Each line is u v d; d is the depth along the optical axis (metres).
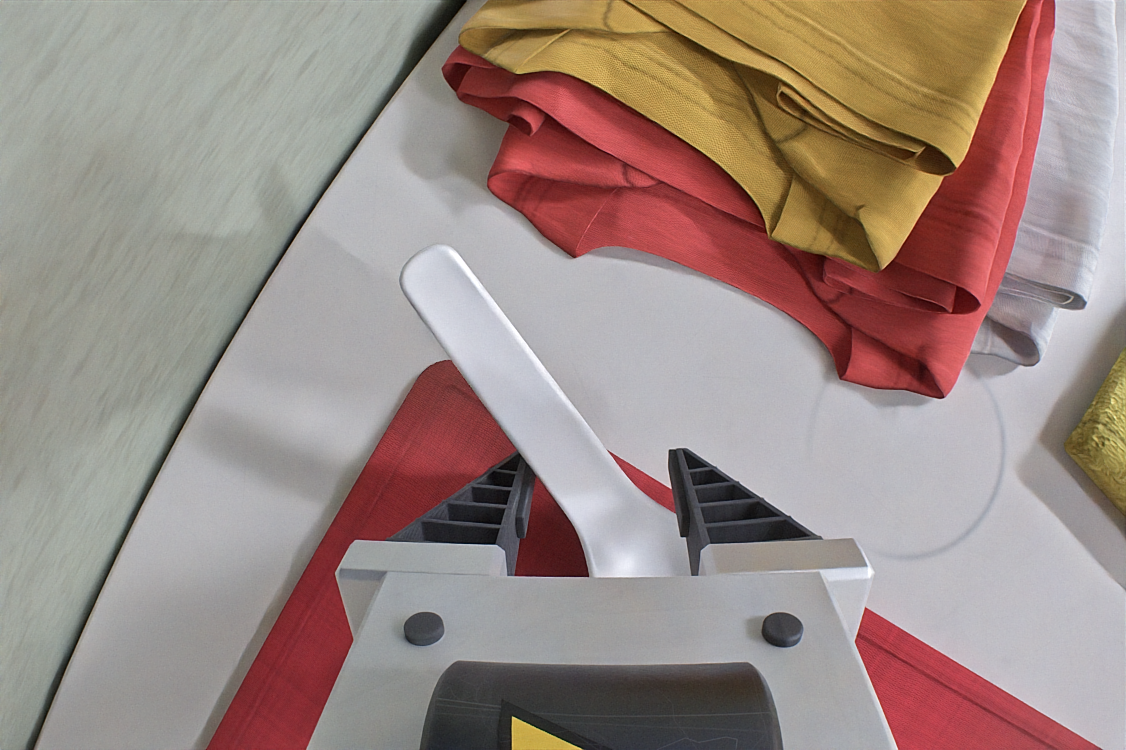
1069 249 0.155
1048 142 0.162
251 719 0.186
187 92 0.138
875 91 0.159
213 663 0.192
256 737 0.185
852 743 0.066
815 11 0.164
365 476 0.190
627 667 0.070
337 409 0.196
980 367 0.172
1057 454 0.166
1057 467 0.165
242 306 0.210
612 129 0.180
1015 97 0.155
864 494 0.173
